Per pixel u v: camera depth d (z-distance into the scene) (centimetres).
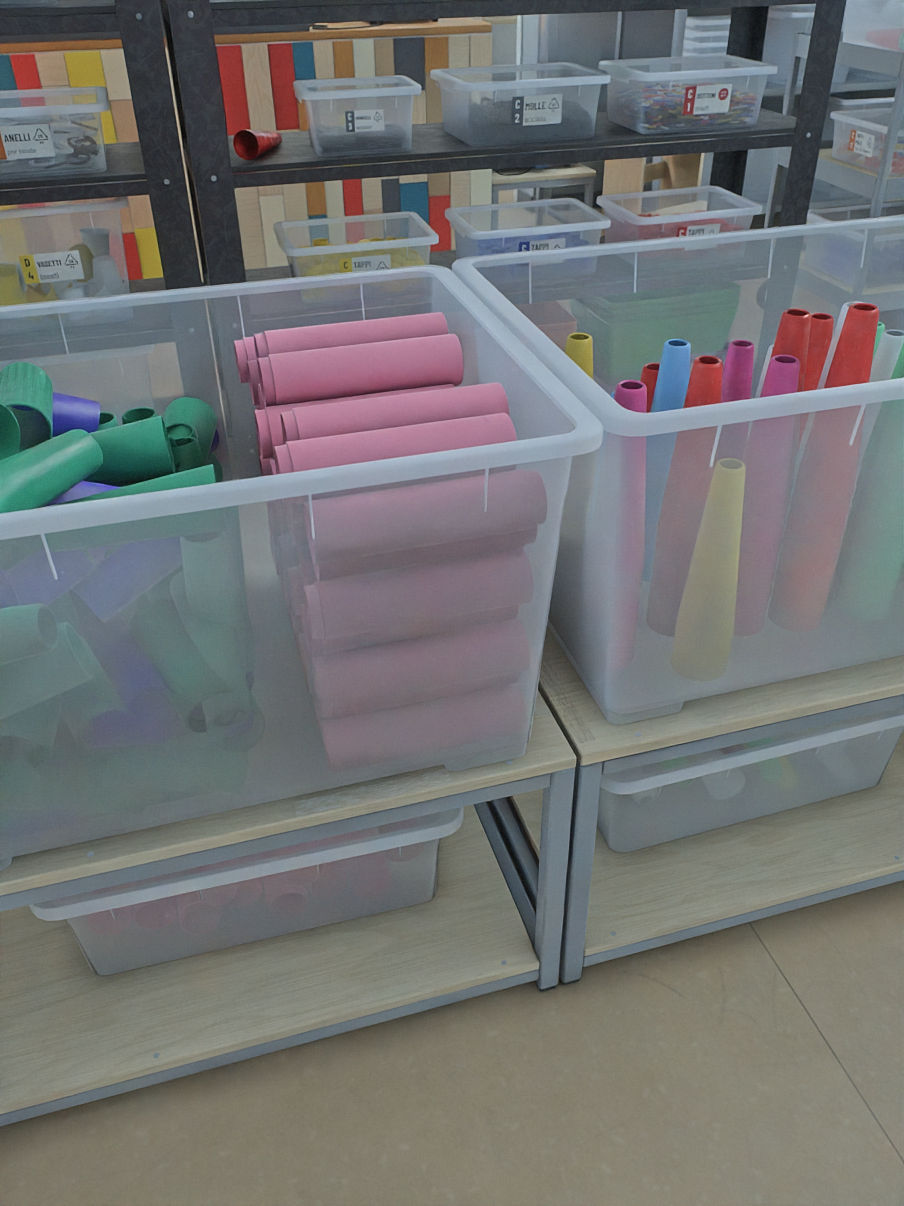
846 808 163.2
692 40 442.1
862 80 456.0
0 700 93.1
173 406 127.8
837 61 317.4
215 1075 134.8
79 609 113.4
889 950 149.8
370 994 136.2
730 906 147.5
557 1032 139.4
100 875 107.6
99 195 221.5
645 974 146.9
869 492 127.8
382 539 93.7
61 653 93.6
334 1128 128.8
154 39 208.4
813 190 494.7
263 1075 134.7
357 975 138.6
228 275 238.7
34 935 144.6
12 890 104.8
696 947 150.6
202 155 222.9
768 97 513.3
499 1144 126.9
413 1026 140.4
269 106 373.9
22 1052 129.8
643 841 155.3
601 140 247.6
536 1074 134.5
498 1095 132.1
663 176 438.4
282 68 368.7
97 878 107.7
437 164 238.5
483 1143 127.0
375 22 385.0
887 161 304.8
